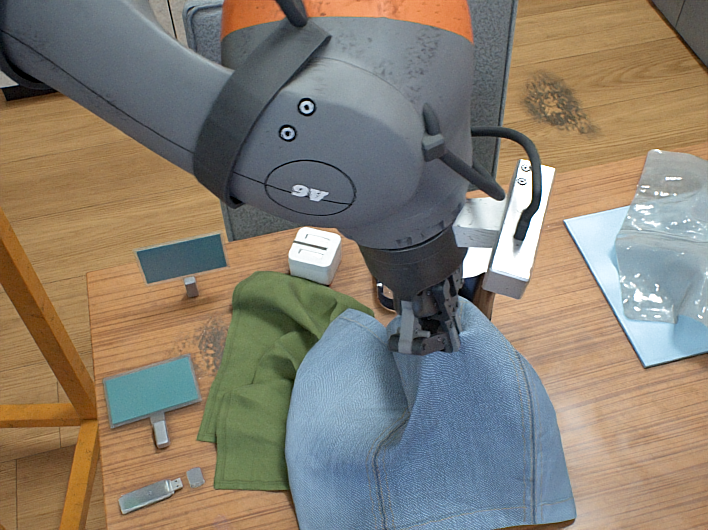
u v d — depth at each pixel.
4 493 1.553
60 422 1.506
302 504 0.752
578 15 2.431
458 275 0.617
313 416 0.764
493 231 0.510
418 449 0.735
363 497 0.758
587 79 2.254
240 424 0.796
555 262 0.934
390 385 0.774
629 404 0.823
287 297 0.870
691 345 0.858
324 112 0.361
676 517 0.752
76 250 1.914
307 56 0.361
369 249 0.531
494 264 0.491
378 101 0.366
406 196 0.405
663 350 0.855
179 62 0.362
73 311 1.808
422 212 0.473
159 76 0.366
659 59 2.301
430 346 0.586
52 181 2.051
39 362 1.729
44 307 1.239
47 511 1.530
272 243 0.958
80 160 2.095
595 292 0.908
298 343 0.862
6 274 1.153
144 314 0.900
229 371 0.845
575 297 0.904
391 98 0.371
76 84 0.390
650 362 0.847
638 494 0.765
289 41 0.362
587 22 2.410
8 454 1.602
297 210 0.408
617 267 0.922
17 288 1.179
